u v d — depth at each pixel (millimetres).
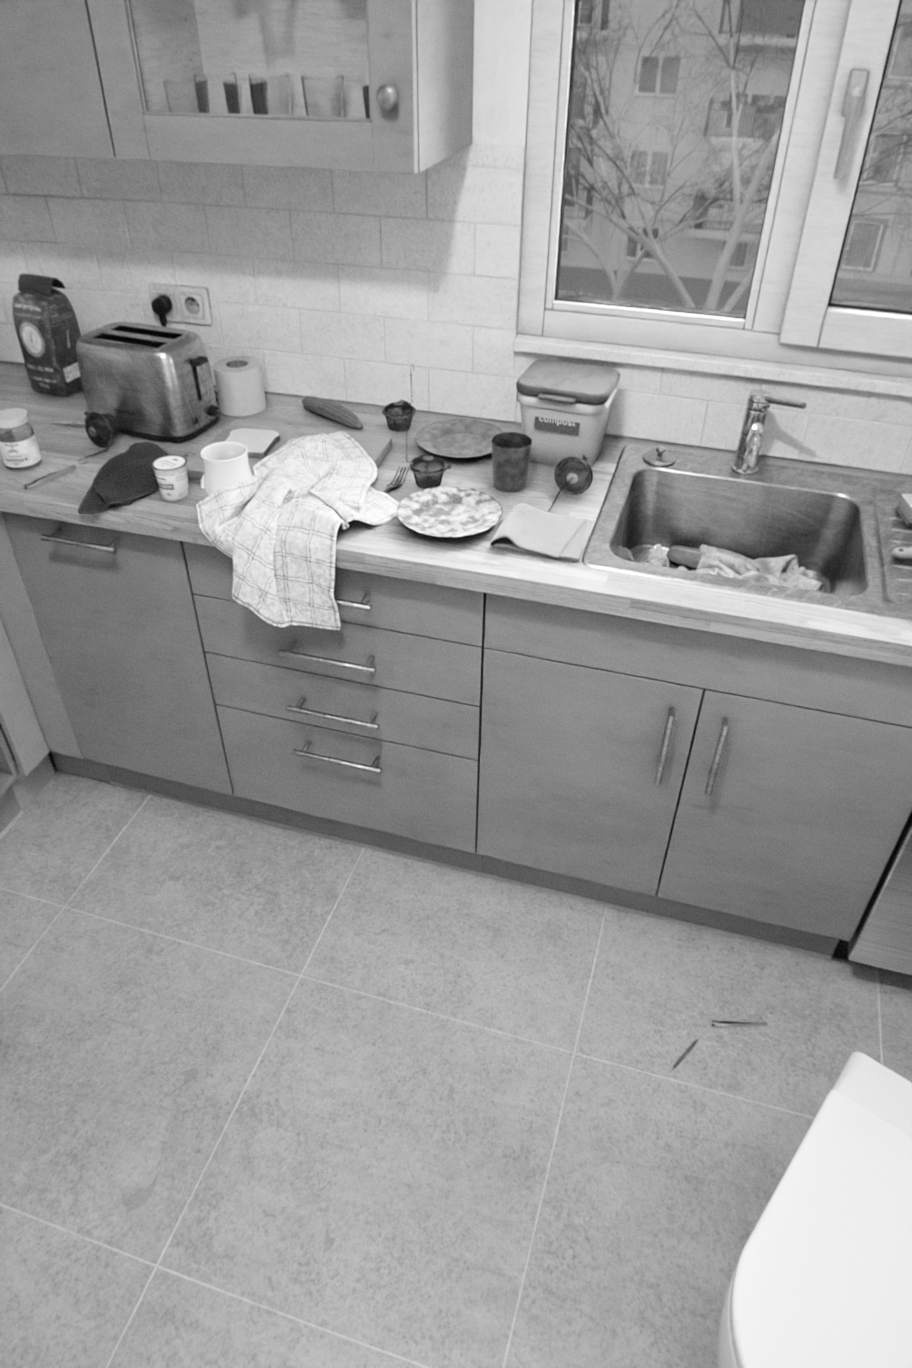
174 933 2051
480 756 1849
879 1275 1132
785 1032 1864
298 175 1821
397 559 1566
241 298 2020
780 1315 1101
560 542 1591
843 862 1732
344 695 1859
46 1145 1679
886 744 1542
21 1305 1472
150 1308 1473
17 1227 1567
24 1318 1458
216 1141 1690
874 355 1717
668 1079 1788
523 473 1818
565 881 2105
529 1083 1781
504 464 1849
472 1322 1462
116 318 2143
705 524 1866
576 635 1599
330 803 2084
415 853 2207
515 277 1818
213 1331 1449
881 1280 1128
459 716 1799
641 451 1894
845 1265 1143
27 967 1978
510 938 2045
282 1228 1573
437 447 1896
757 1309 1107
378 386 2052
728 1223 1579
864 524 1660
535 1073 1797
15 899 2120
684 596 1476
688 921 2063
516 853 1997
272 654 1850
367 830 2208
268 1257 1536
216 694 1974
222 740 2070
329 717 1849
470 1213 1594
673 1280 1509
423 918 2086
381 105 1375
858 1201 1204
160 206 1944
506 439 1893
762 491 1794
